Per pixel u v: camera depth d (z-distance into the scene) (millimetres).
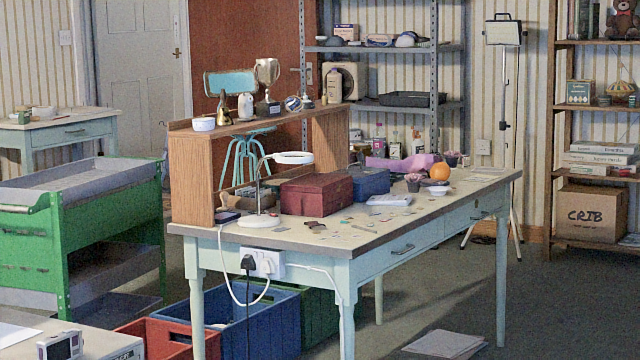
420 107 5440
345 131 3701
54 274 3568
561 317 4340
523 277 4953
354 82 5748
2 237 3635
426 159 3818
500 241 3901
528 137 5559
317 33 6023
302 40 5746
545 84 5451
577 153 5147
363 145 3963
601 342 4026
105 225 3782
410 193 3466
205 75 6011
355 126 6164
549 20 4994
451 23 5690
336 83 5693
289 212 3167
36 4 5412
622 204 5140
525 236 5659
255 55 6291
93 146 7487
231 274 5123
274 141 6330
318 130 3766
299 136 6217
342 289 2815
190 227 3036
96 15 7348
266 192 3281
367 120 6109
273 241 2869
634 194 5293
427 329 4222
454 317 4369
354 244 2779
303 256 2884
